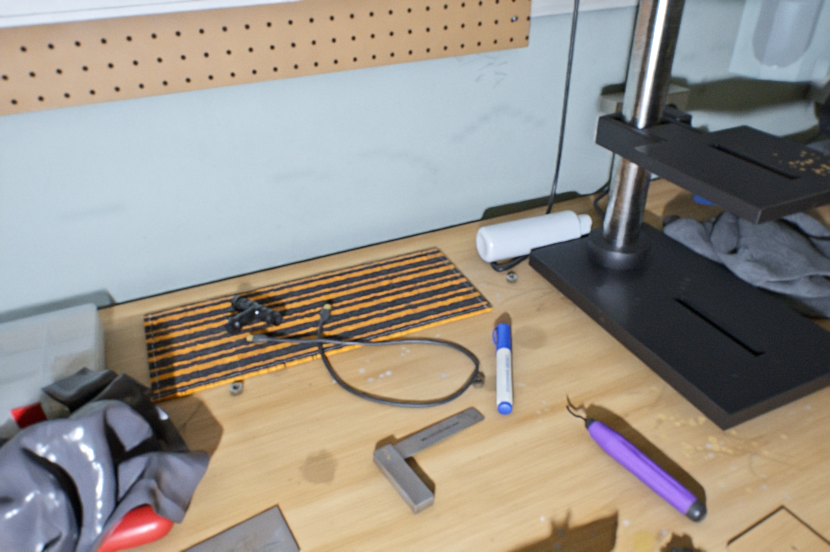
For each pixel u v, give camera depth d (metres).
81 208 0.746
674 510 0.521
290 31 0.723
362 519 0.521
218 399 0.649
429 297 0.793
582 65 0.939
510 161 0.973
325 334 0.732
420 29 0.785
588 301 0.736
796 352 0.645
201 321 0.760
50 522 0.456
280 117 0.790
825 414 0.610
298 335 0.732
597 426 0.578
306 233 0.888
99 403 0.521
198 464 0.531
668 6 0.634
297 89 0.781
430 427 0.608
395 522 0.518
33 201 0.720
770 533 0.496
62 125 0.694
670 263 0.800
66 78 0.654
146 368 0.694
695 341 0.664
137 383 0.602
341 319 0.757
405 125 0.867
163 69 0.688
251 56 0.719
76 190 0.733
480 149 0.939
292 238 0.882
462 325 0.748
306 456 0.581
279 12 0.708
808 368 0.623
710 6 0.983
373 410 0.630
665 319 0.699
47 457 0.480
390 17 0.762
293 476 0.561
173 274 0.836
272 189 0.834
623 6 0.899
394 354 0.704
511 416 0.618
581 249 0.836
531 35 0.879
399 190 0.916
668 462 0.564
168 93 0.702
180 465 0.516
